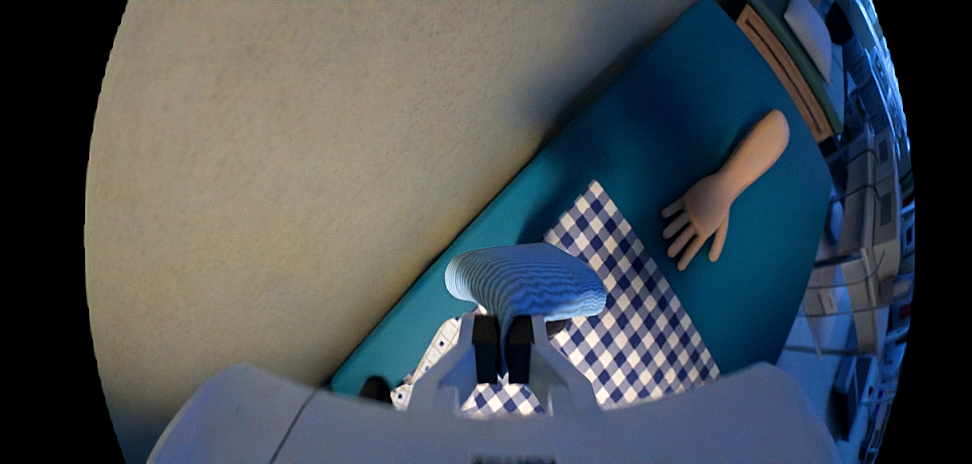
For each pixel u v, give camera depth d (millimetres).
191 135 86
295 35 115
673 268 402
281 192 181
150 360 92
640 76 470
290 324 304
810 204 363
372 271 406
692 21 482
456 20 205
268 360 304
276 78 122
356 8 136
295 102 145
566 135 468
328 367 523
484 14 221
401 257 455
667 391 367
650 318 393
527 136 500
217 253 147
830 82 356
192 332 148
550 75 394
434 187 383
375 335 451
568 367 74
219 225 138
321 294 327
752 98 429
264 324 254
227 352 213
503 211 457
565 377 70
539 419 52
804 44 405
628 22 438
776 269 363
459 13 201
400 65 199
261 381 50
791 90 562
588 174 449
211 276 150
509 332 90
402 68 203
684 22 484
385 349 442
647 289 402
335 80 162
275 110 135
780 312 346
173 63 53
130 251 57
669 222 416
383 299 518
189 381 162
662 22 570
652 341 386
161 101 55
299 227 223
